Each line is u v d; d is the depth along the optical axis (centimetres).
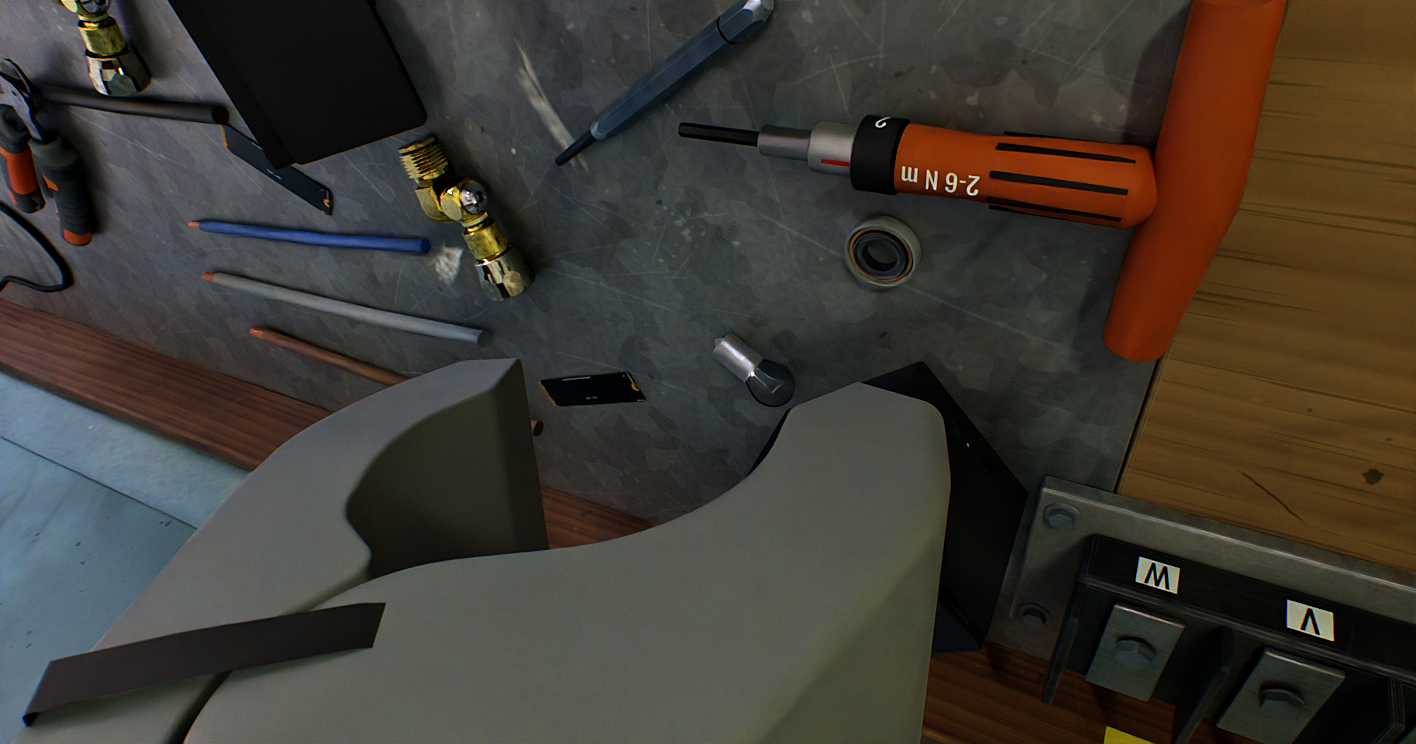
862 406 14.0
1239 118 23.5
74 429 76.7
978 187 28.3
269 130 40.5
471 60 38.2
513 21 35.7
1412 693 32.0
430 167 41.8
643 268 42.0
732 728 7.3
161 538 62.9
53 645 56.6
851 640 8.5
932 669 48.0
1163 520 36.1
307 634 8.3
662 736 7.2
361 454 11.7
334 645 8.2
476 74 38.6
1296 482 33.0
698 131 33.1
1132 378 33.3
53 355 80.7
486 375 15.4
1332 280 27.5
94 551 62.6
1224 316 29.9
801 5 29.5
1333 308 28.0
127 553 62.1
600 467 56.5
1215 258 28.7
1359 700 33.5
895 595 9.3
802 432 12.5
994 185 27.9
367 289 55.2
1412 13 22.2
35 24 52.6
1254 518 35.0
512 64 37.2
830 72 30.7
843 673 8.5
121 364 78.5
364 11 37.7
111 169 60.4
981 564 35.8
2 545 64.0
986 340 35.3
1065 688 46.4
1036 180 27.1
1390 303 27.1
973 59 28.1
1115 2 25.1
